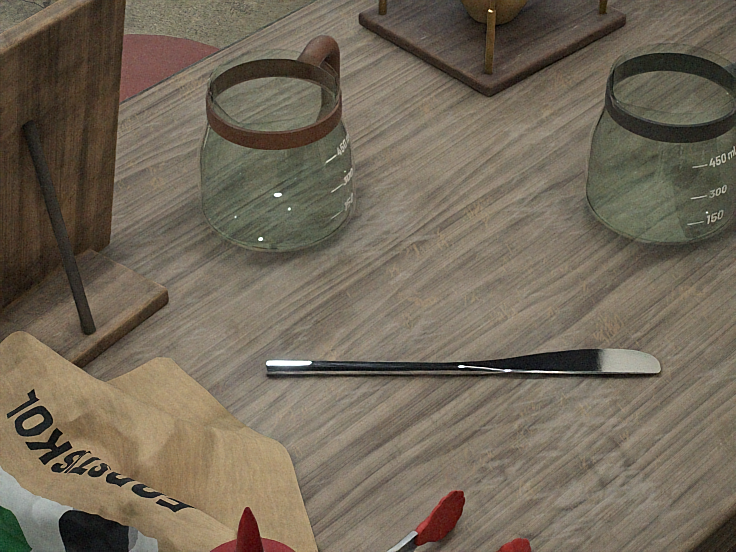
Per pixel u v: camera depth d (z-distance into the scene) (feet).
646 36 4.644
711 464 3.469
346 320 3.787
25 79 3.390
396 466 3.461
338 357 3.699
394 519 3.356
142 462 3.248
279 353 3.708
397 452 3.490
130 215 4.061
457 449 3.497
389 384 3.637
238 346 3.724
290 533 3.310
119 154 4.240
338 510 3.373
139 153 4.243
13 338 3.472
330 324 3.778
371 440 3.515
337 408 3.583
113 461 3.294
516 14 4.619
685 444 3.510
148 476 3.237
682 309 3.818
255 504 3.338
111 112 3.693
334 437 3.521
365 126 4.331
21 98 3.412
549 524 3.348
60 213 3.557
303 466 3.460
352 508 3.377
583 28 4.610
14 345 3.455
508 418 3.563
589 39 4.601
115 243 3.983
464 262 3.937
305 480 3.432
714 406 3.592
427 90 4.451
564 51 4.550
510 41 4.562
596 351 3.696
